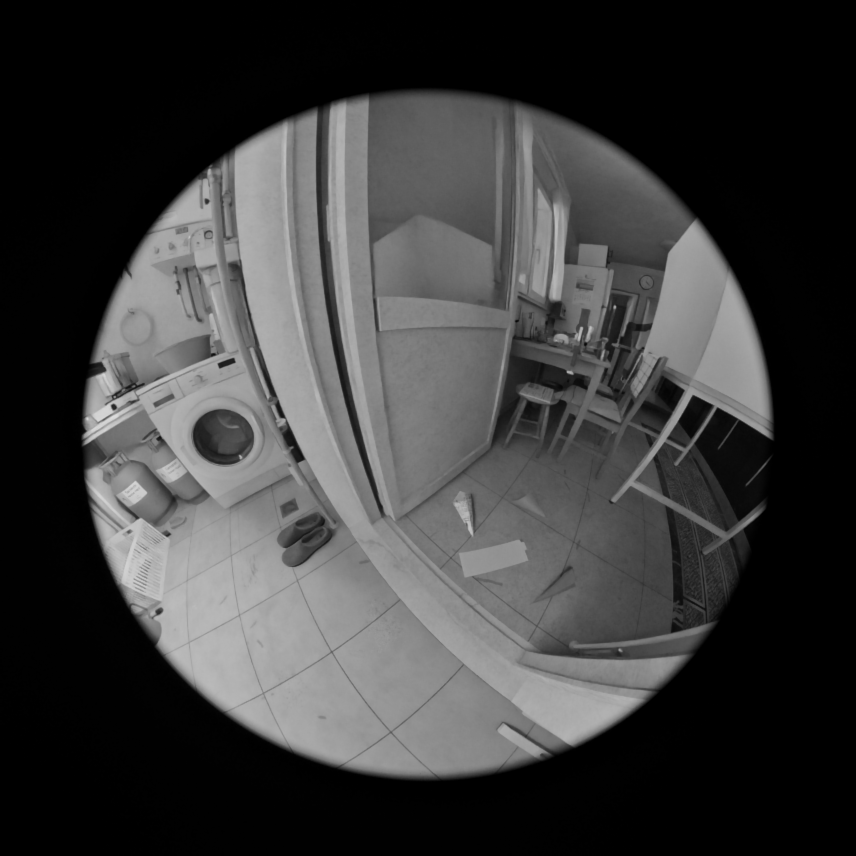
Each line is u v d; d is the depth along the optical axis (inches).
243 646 11.47
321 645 15.13
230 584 18.33
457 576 24.94
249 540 26.16
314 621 17.71
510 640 16.07
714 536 15.64
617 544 24.52
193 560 18.80
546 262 50.35
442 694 11.28
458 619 19.26
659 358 21.23
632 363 35.79
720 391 10.35
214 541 23.68
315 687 10.27
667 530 22.90
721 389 10.14
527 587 22.26
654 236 31.73
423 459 31.04
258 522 29.88
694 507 24.22
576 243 68.39
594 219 43.83
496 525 32.25
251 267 8.83
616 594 17.39
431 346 21.56
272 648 12.86
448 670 13.84
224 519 28.49
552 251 48.96
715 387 10.93
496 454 49.42
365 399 18.27
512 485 40.23
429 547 29.25
